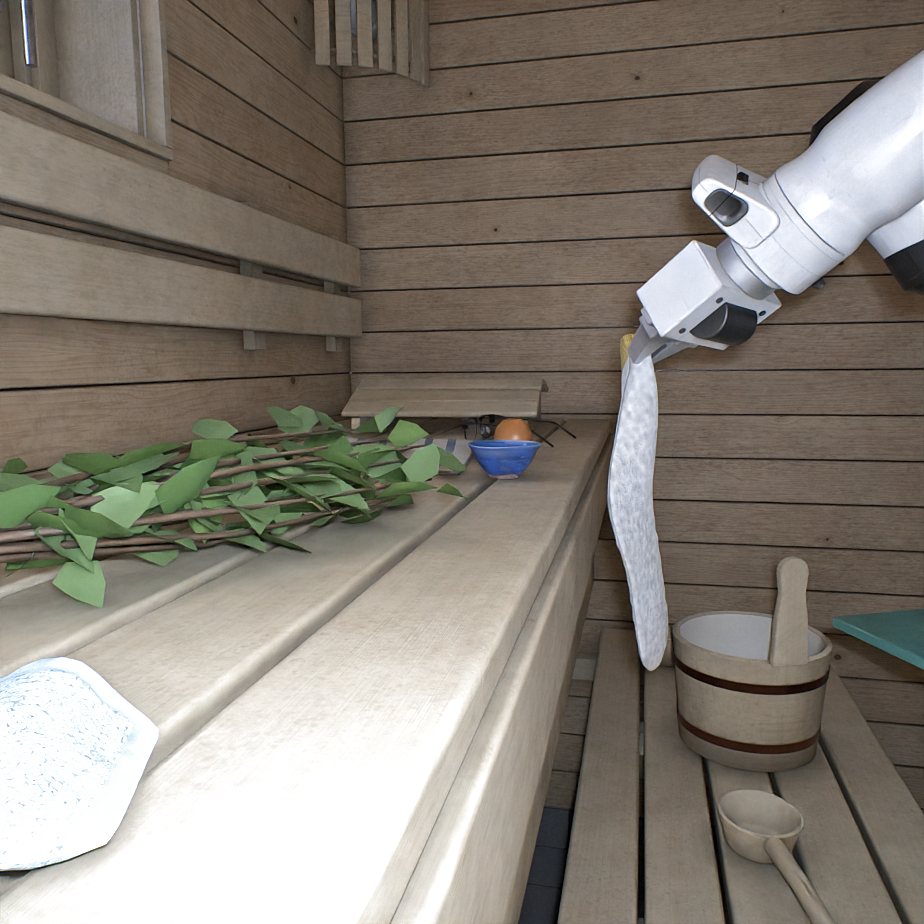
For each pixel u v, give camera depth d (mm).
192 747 265
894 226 629
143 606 426
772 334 1601
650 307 666
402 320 1770
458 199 1707
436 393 1437
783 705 1082
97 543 426
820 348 1584
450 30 1665
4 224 826
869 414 1581
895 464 1581
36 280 813
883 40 1491
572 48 1616
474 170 1692
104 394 985
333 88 1685
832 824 981
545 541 566
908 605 1610
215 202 1148
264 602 424
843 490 1609
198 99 1179
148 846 211
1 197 770
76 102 1090
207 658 344
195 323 1104
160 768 251
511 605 419
